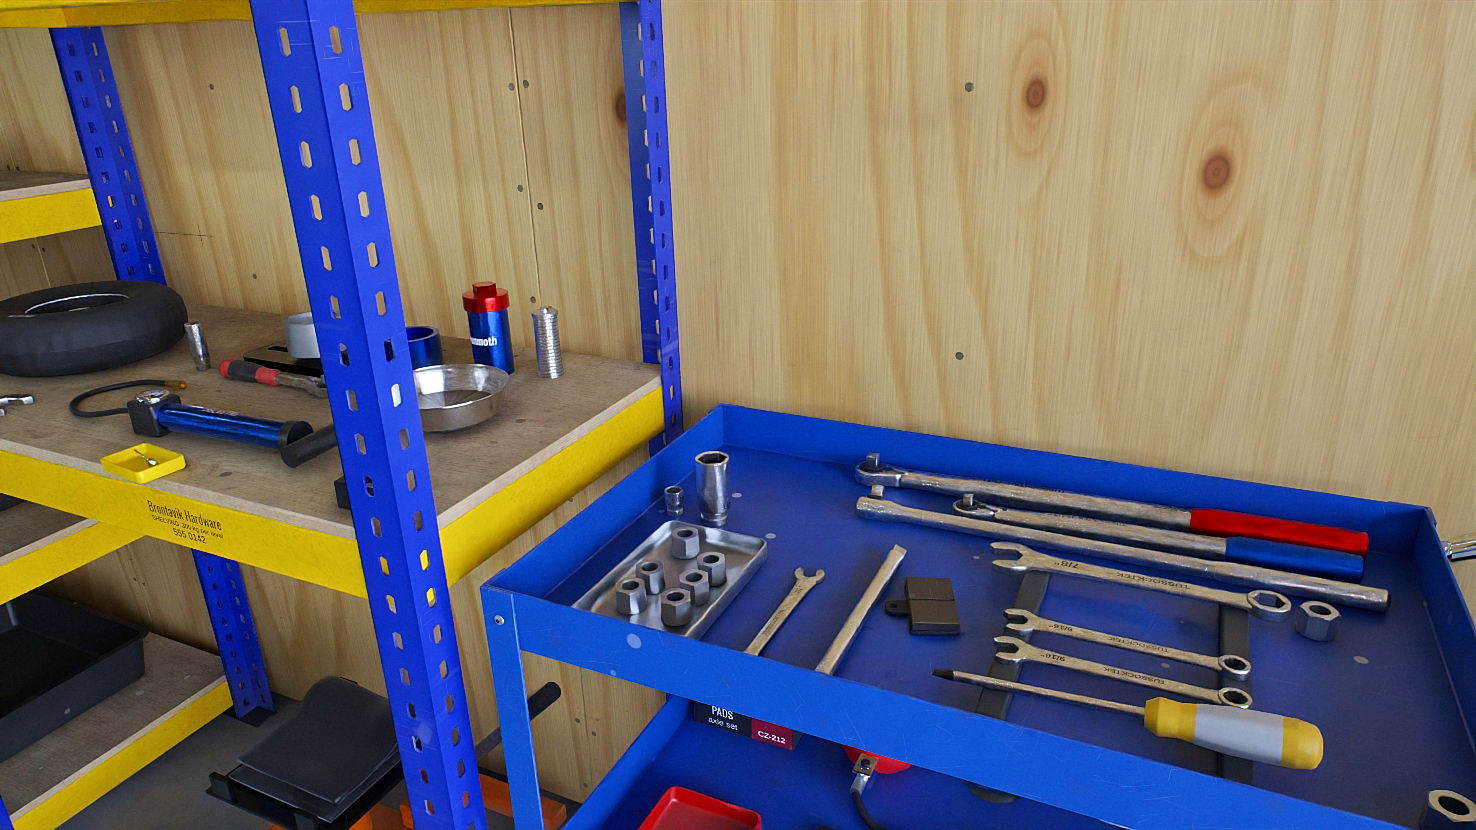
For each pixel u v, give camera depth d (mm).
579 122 1244
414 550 851
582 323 1356
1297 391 987
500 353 1227
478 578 1643
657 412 1231
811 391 1234
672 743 1217
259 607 1971
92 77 1560
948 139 1050
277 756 1490
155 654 2032
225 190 1579
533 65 1244
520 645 849
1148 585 870
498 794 1635
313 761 1480
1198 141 947
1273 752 654
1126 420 1073
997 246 1068
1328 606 833
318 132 710
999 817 1089
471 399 1129
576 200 1288
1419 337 924
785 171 1145
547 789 1765
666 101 1180
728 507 1042
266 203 1548
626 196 1252
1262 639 829
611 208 1269
